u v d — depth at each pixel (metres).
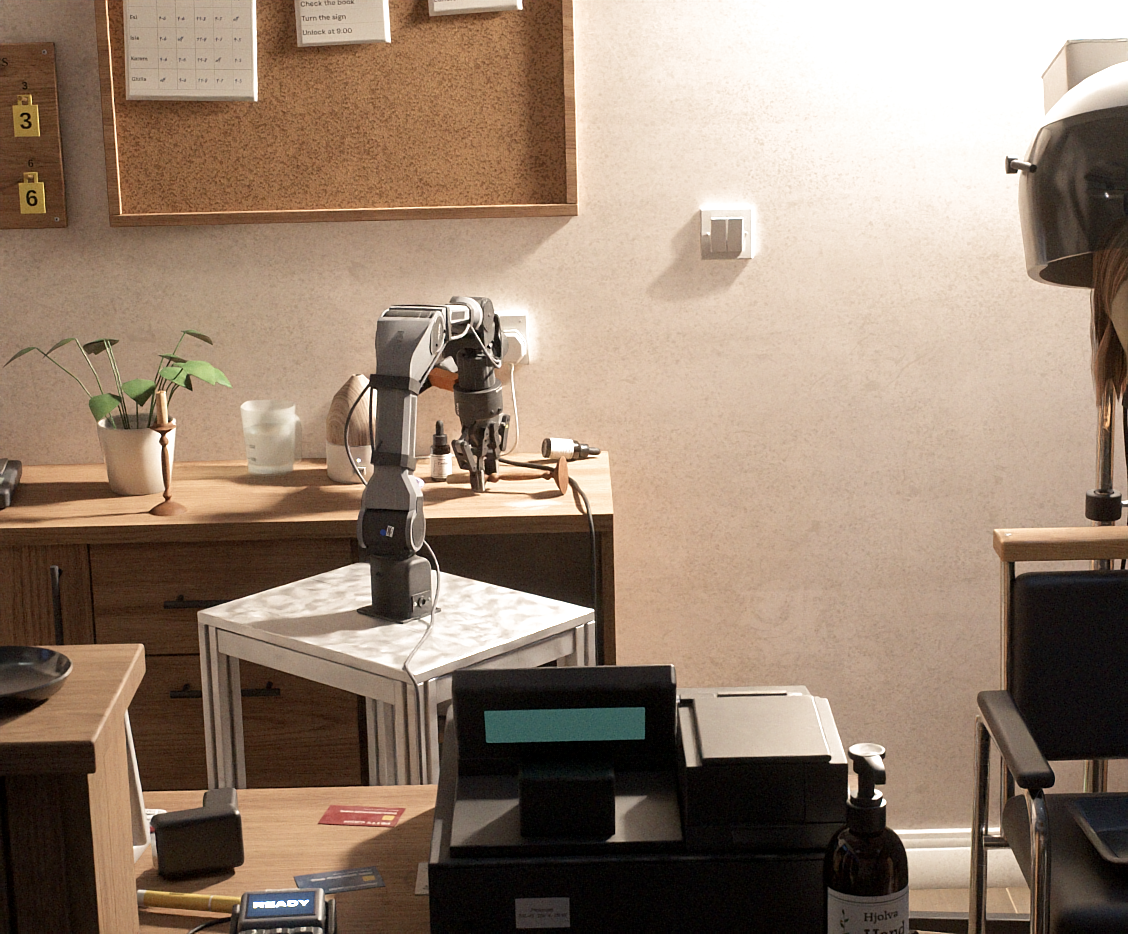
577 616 3.470
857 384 4.112
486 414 3.809
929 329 4.089
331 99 3.980
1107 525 3.739
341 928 2.424
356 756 3.866
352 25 3.949
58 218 4.020
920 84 3.990
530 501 3.830
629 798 2.406
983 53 3.978
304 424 4.125
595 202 4.035
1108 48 3.420
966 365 4.105
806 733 2.339
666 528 4.172
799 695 2.443
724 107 3.998
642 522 4.169
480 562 4.177
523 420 4.124
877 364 4.103
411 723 3.265
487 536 4.165
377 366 3.467
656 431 4.130
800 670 4.235
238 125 3.990
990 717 3.282
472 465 3.829
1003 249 4.057
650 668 2.319
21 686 2.160
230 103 3.981
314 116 3.987
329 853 2.606
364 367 4.101
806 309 4.080
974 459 4.144
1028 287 4.073
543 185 4.016
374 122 3.989
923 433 4.133
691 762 2.294
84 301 4.072
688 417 4.124
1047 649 3.425
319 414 4.120
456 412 3.830
